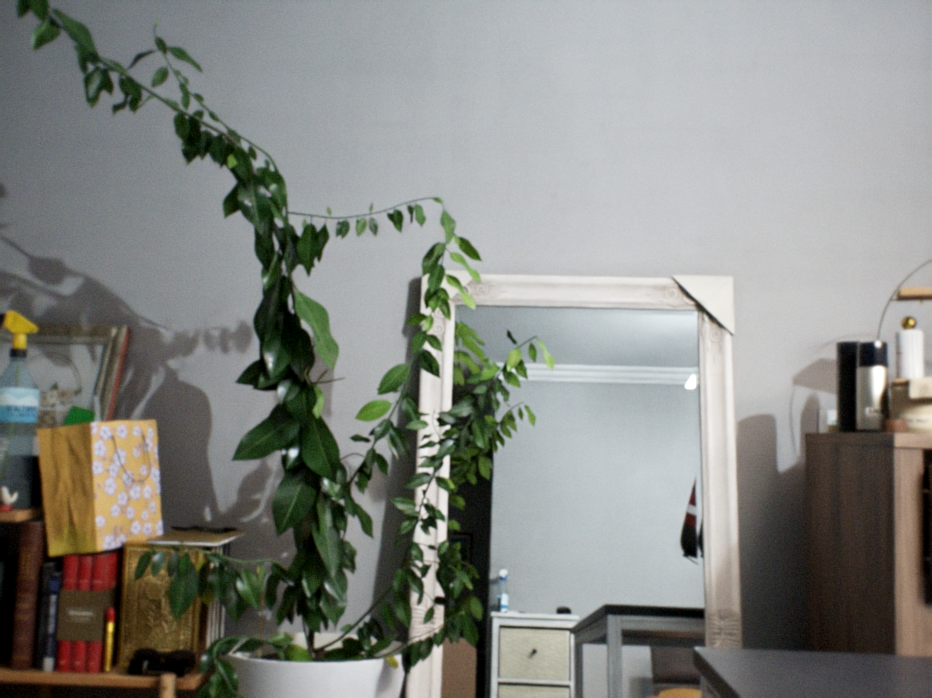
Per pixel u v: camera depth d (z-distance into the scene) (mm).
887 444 1541
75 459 1767
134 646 1780
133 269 2170
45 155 2201
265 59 2207
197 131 1633
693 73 2175
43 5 1630
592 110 2174
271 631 2086
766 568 2068
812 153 2150
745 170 2151
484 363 1701
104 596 1748
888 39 2169
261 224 1665
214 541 1784
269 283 1761
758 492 2084
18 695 2089
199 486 2120
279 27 2213
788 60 2171
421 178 2170
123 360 2116
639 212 2149
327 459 1795
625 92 2175
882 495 1557
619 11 2193
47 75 2218
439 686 1925
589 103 2175
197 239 2172
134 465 1866
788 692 1155
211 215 2176
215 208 2178
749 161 2152
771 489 2084
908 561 1502
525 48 2192
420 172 2172
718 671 1248
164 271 2167
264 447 1807
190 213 2178
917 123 2149
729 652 1360
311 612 1806
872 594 1585
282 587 2094
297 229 2168
